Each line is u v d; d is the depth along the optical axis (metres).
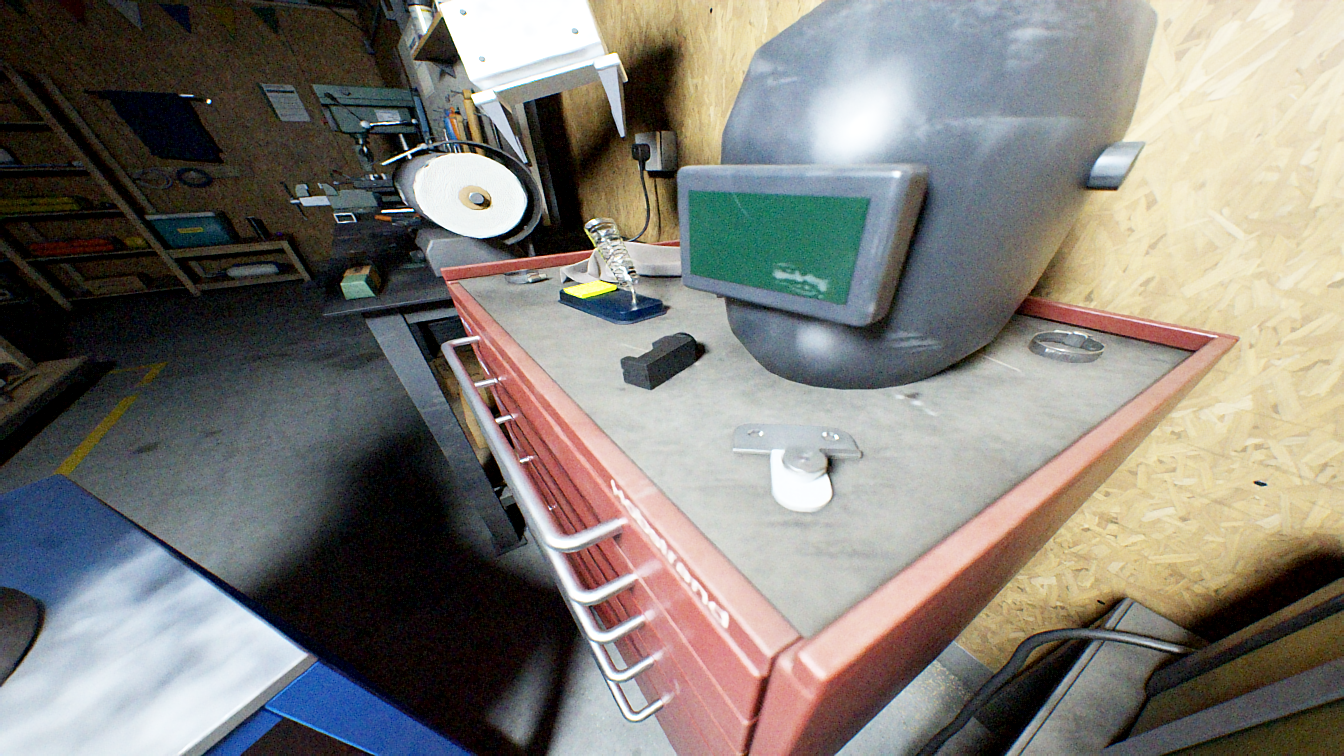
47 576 0.354
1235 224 0.340
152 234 3.063
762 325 0.273
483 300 0.516
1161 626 0.417
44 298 3.254
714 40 0.679
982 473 0.223
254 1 3.033
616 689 0.508
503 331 0.430
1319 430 0.347
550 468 0.451
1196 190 0.349
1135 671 0.381
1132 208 0.382
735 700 0.200
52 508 0.426
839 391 0.302
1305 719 0.200
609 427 0.267
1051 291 0.455
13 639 0.297
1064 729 0.344
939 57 0.171
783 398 0.295
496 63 0.378
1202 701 0.283
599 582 0.519
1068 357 0.334
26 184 2.943
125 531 0.397
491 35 0.375
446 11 0.375
